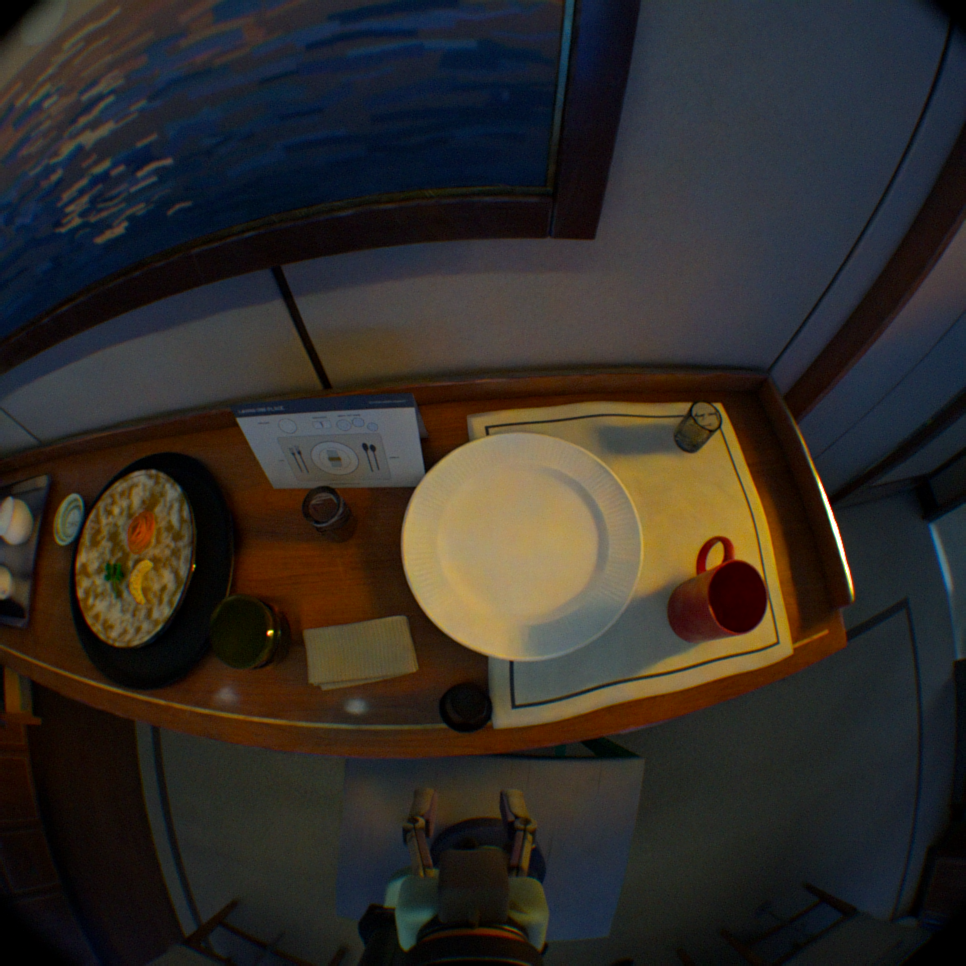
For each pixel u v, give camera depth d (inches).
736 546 18.60
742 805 35.77
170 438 21.10
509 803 6.80
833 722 39.71
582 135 9.16
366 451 17.93
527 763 19.42
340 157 9.54
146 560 16.01
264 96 6.91
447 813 17.82
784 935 19.63
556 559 18.06
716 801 36.71
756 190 11.32
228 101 6.61
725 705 43.40
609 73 7.14
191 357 16.79
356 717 14.91
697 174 11.14
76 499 18.19
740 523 19.18
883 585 49.54
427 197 11.22
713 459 20.93
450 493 19.17
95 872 19.68
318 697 15.19
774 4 3.76
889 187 9.04
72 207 7.00
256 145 8.33
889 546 52.98
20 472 19.59
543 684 15.80
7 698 12.82
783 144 9.05
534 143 9.89
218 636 14.06
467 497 19.36
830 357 19.90
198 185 8.84
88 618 14.29
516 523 18.83
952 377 22.68
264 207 10.48
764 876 28.43
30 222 6.25
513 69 7.49
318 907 28.52
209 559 17.62
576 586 17.49
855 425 31.13
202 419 20.14
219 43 4.71
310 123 8.21
